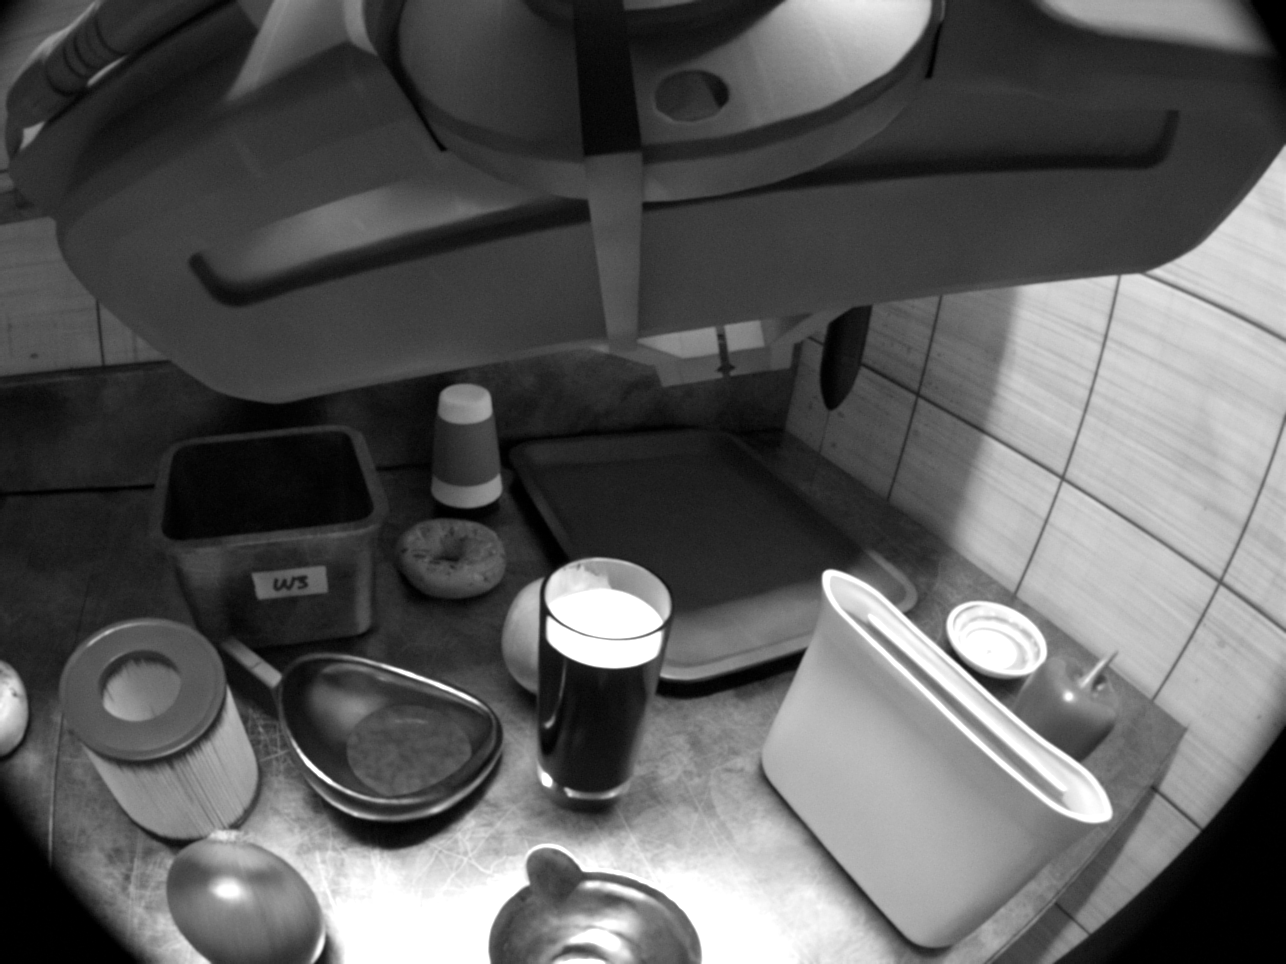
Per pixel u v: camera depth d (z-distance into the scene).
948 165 0.078
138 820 0.227
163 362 0.524
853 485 0.746
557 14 0.060
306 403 0.592
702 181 0.057
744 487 0.708
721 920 0.265
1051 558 0.535
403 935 0.232
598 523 0.612
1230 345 0.358
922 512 0.688
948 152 0.077
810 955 0.241
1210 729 0.342
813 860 0.302
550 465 0.701
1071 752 0.324
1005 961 0.481
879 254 0.096
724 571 0.564
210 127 0.058
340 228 0.082
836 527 0.617
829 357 0.641
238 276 0.088
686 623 0.495
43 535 0.423
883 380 0.733
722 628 0.494
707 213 0.084
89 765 0.251
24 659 0.296
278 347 0.105
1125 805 0.302
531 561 0.551
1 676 0.247
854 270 0.100
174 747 0.223
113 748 0.206
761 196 0.082
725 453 0.770
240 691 0.356
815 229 0.089
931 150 0.077
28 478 0.463
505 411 0.690
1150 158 0.072
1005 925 0.238
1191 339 0.394
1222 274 0.358
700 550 0.590
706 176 0.056
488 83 0.060
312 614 0.402
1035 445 0.554
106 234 0.067
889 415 0.728
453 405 0.560
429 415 0.654
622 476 0.700
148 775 0.214
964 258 0.097
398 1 0.071
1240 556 0.346
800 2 0.057
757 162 0.055
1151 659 0.419
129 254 0.072
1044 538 0.543
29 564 0.384
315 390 0.123
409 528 0.567
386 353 0.111
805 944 0.248
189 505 0.442
